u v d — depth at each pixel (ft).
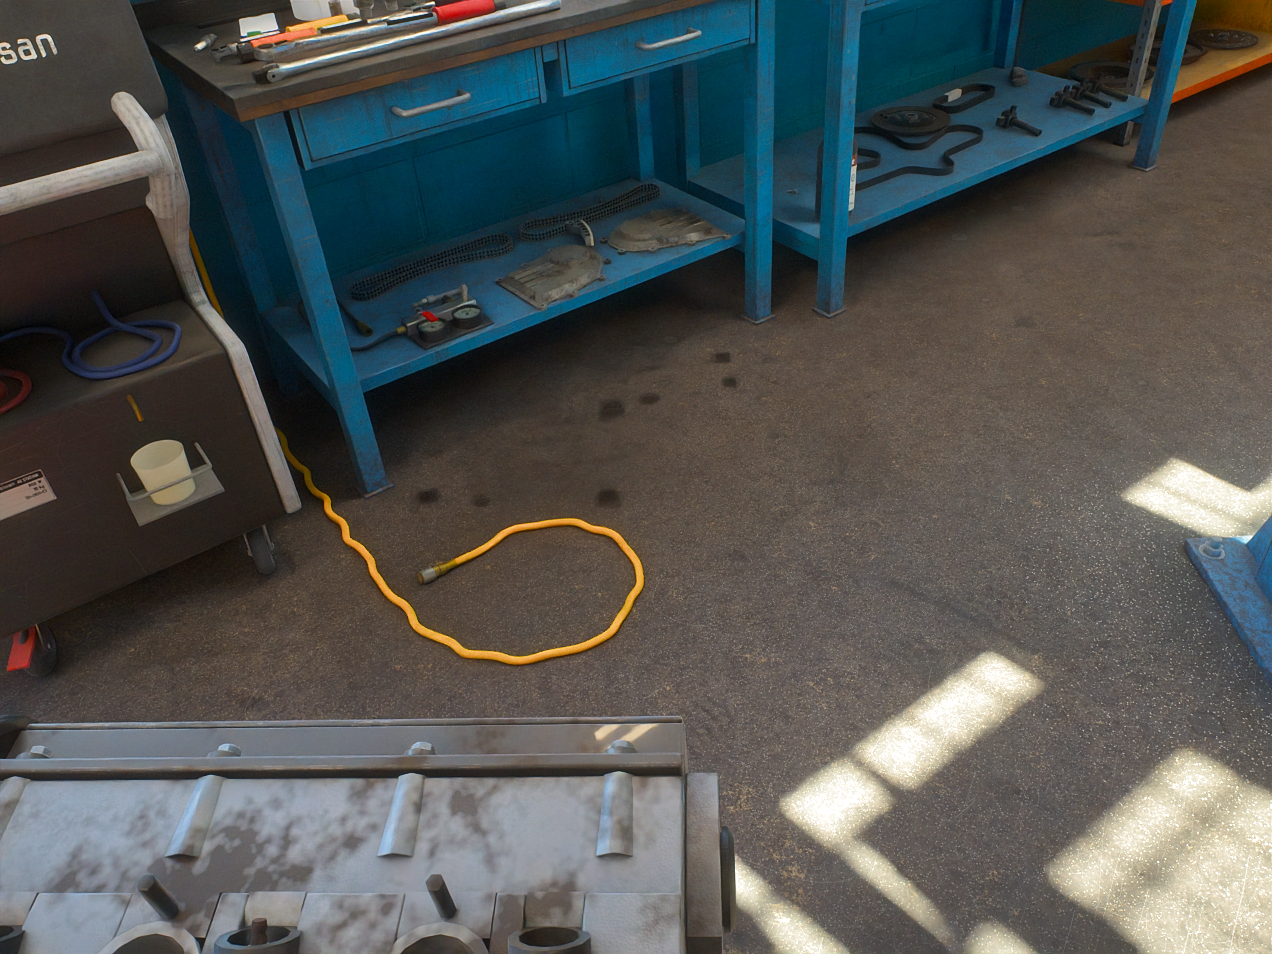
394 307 7.538
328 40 5.688
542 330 8.708
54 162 4.562
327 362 6.359
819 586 6.048
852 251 9.516
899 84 11.061
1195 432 6.994
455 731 1.687
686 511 6.676
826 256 8.287
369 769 1.563
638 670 5.621
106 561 5.650
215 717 5.550
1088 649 5.533
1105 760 4.972
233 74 5.551
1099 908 4.389
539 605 6.073
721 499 6.751
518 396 7.908
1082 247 9.280
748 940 4.377
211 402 5.573
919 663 5.532
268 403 8.063
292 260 6.010
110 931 1.364
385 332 7.244
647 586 6.142
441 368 8.317
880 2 7.246
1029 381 7.618
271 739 1.699
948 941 4.318
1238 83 12.449
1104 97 10.485
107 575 5.693
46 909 1.393
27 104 4.338
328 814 1.521
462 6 6.011
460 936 1.314
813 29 9.968
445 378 8.189
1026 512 6.452
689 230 8.116
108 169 4.247
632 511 6.712
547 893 1.362
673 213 8.398
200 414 5.568
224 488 5.868
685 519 6.613
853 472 6.888
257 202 7.580
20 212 4.576
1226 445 6.859
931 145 9.744
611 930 1.320
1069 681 5.369
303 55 5.769
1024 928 4.341
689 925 1.457
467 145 8.364
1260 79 12.511
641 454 7.205
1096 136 11.384
